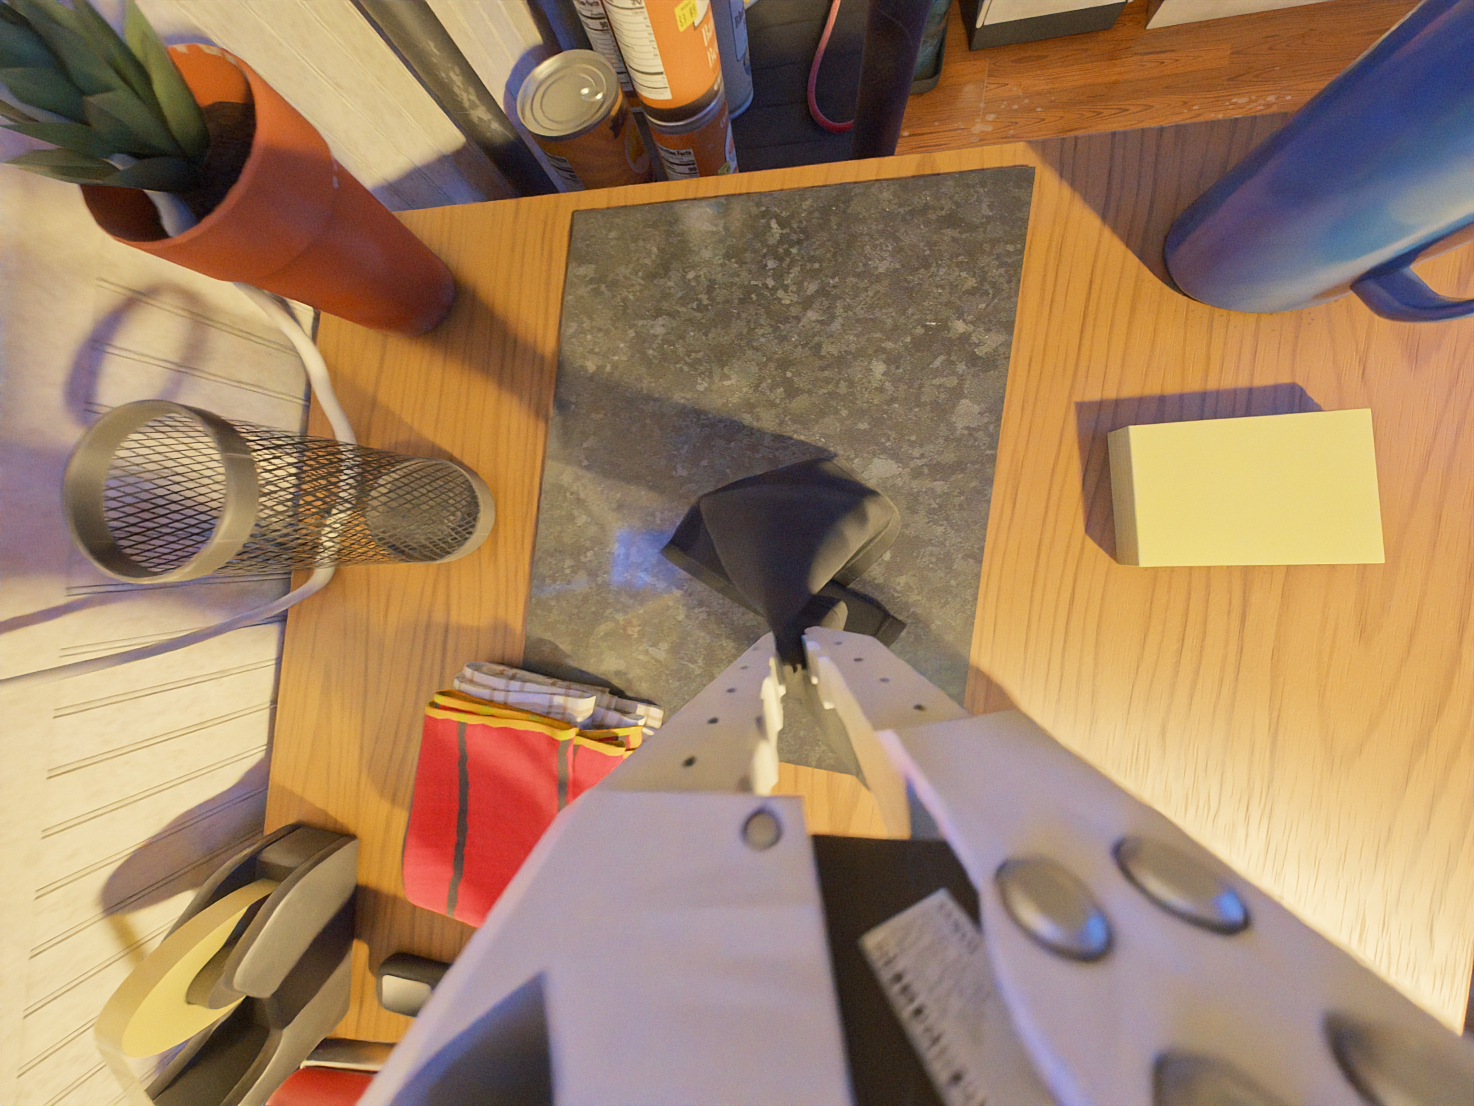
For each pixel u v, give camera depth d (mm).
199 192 149
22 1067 179
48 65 107
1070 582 154
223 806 234
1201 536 137
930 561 162
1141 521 141
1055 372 156
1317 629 139
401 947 215
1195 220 134
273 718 252
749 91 405
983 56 846
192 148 133
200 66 137
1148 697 148
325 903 204
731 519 141
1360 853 136
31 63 105
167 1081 183
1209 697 145
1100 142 153
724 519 145
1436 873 132
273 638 247
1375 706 136
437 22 239
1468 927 130
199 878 228
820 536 120
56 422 166
